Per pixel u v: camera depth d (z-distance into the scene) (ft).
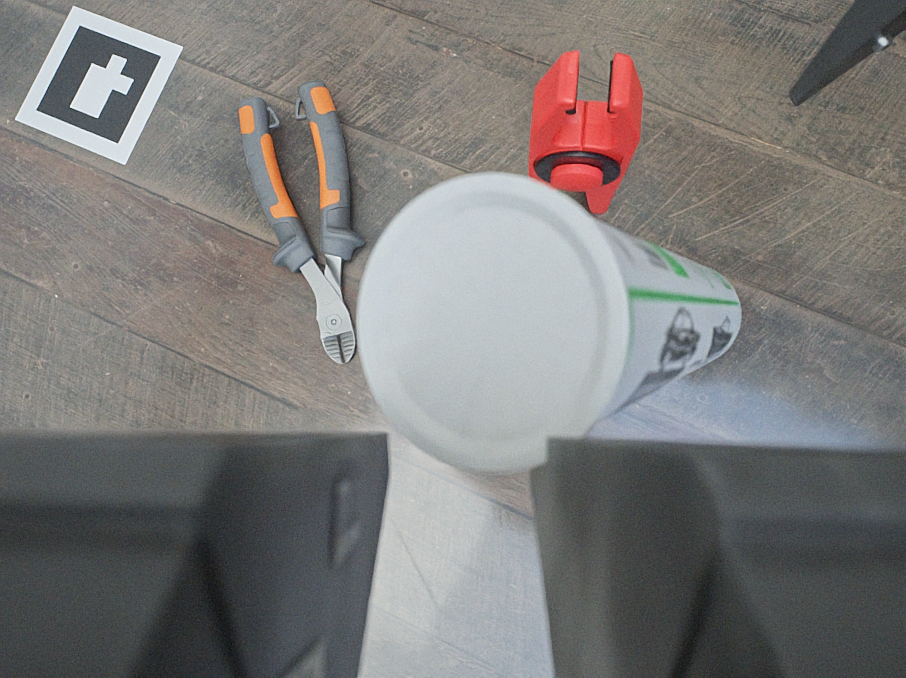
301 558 0.192
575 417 0.341
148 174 1.549
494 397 0.371
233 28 1.580
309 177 1.511
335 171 1.424
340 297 1.439
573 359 0.348
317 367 1.449
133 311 1.506
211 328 1.484
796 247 1.390
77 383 1.495
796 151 1.417
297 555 0.187
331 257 1.428
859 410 1.335
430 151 1.493
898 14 0.679
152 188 1.543
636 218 1.429
